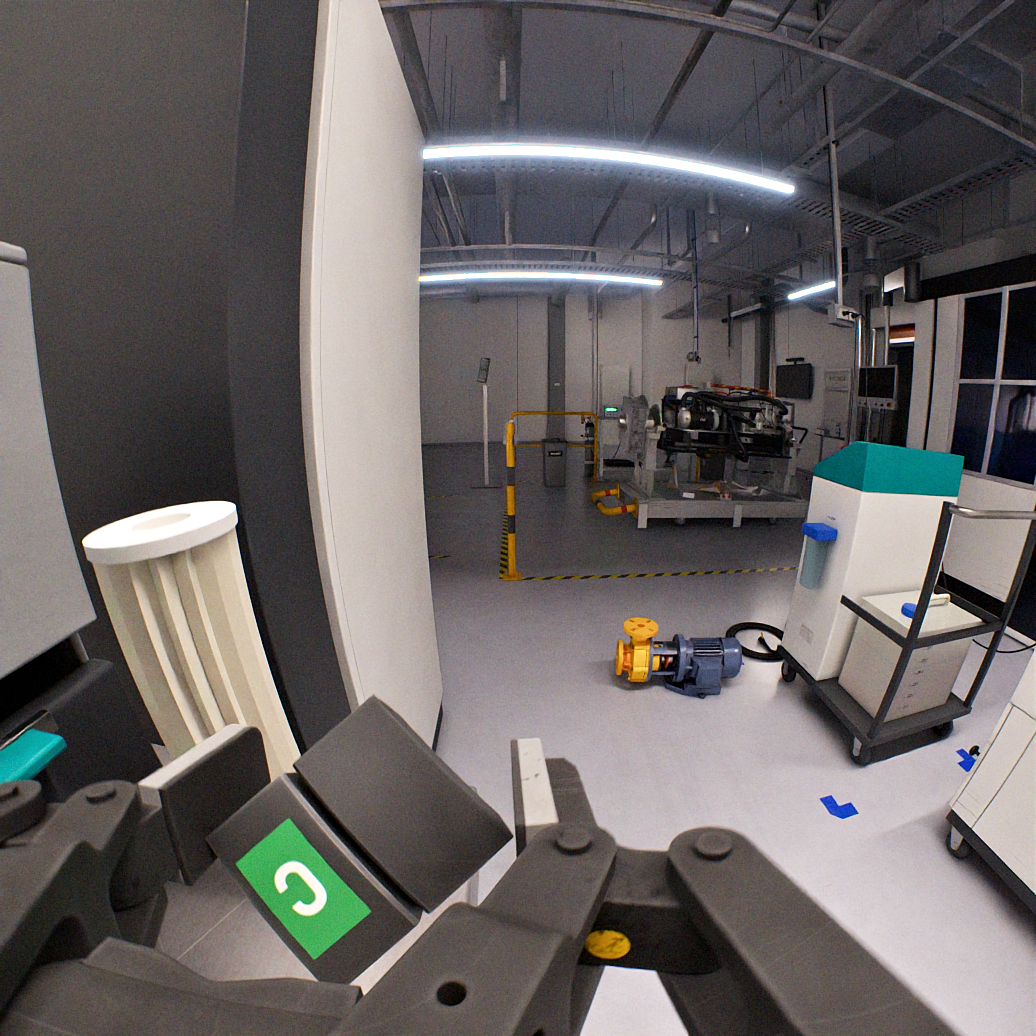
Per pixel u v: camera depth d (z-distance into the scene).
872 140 2.586
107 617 0.410
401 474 1.048
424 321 10.240
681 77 1.890
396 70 0.636
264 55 0.260
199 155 0.264
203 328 0.322
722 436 3.822
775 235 5.868
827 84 1.805
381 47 0.533
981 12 0.943
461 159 2.710
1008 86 1.682
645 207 5.617
